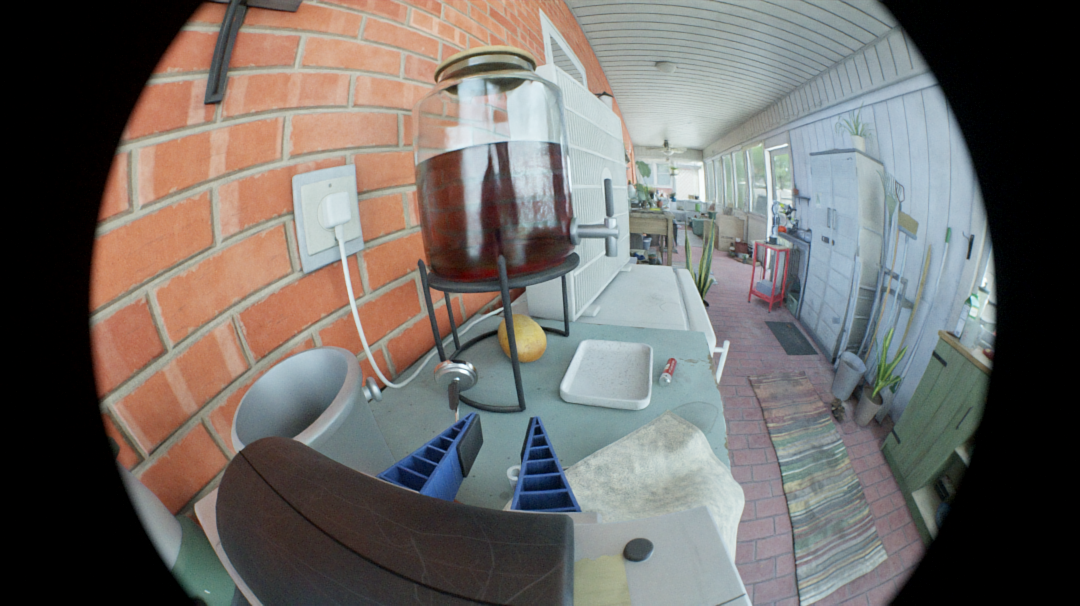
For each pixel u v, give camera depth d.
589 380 0.354
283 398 0.162
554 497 0.079
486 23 0.430
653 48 1.608
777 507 0.574
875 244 0.713
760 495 0.682
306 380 0.188
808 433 0.826
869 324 0.774
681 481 0.172
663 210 2.671
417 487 0.084
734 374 1.501
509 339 0.279
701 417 0.264
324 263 0.252
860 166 0.590
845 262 1.023
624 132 4.682
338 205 0.231
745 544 0.502
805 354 1.435
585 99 0.485
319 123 0.194
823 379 1.119
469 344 0.467
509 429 0.291
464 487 0.217
